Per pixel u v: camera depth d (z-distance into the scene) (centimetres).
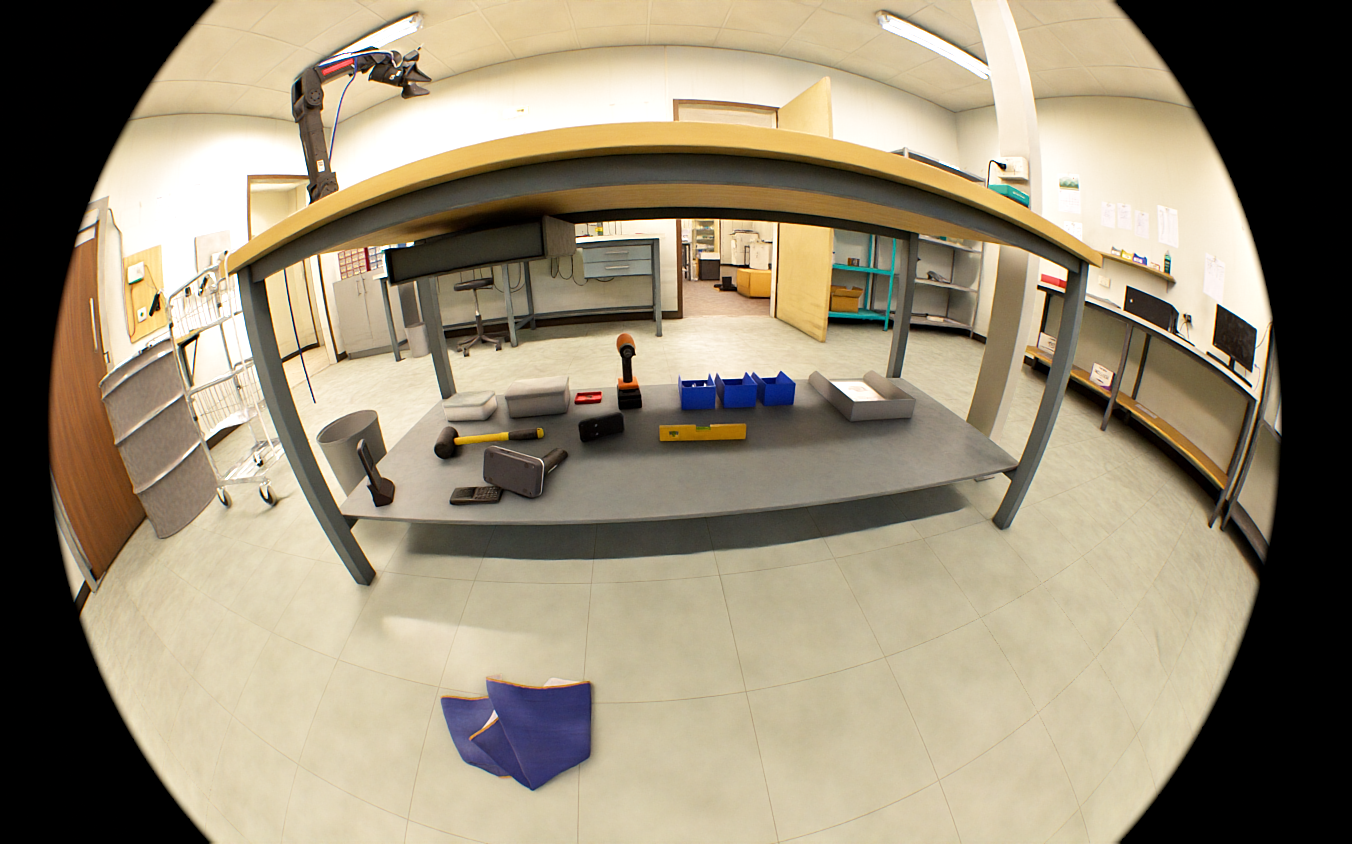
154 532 54.0
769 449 95.2
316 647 52.8
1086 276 47.4
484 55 193.1
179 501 66.4
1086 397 177.1
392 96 205.5
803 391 129.7
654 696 57.0
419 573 80.4
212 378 136.7
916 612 66.4
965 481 107.0
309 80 31.4
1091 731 20.3
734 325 317.0
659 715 53.5
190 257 91.4
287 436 52.8
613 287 328.5
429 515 72.3
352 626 61.4
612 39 206.8
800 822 32.8
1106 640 36.4
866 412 106.3
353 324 285.3
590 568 86.2
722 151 40.0
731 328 306.4
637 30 194.3
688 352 244.0
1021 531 80.4
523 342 289.2
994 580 68.1
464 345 298.1
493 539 94.0
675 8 161.9
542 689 56.0
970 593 66.9
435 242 73.8
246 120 90.8
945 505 97.5
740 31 191.6
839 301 313.5
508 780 39.7
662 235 243.9
